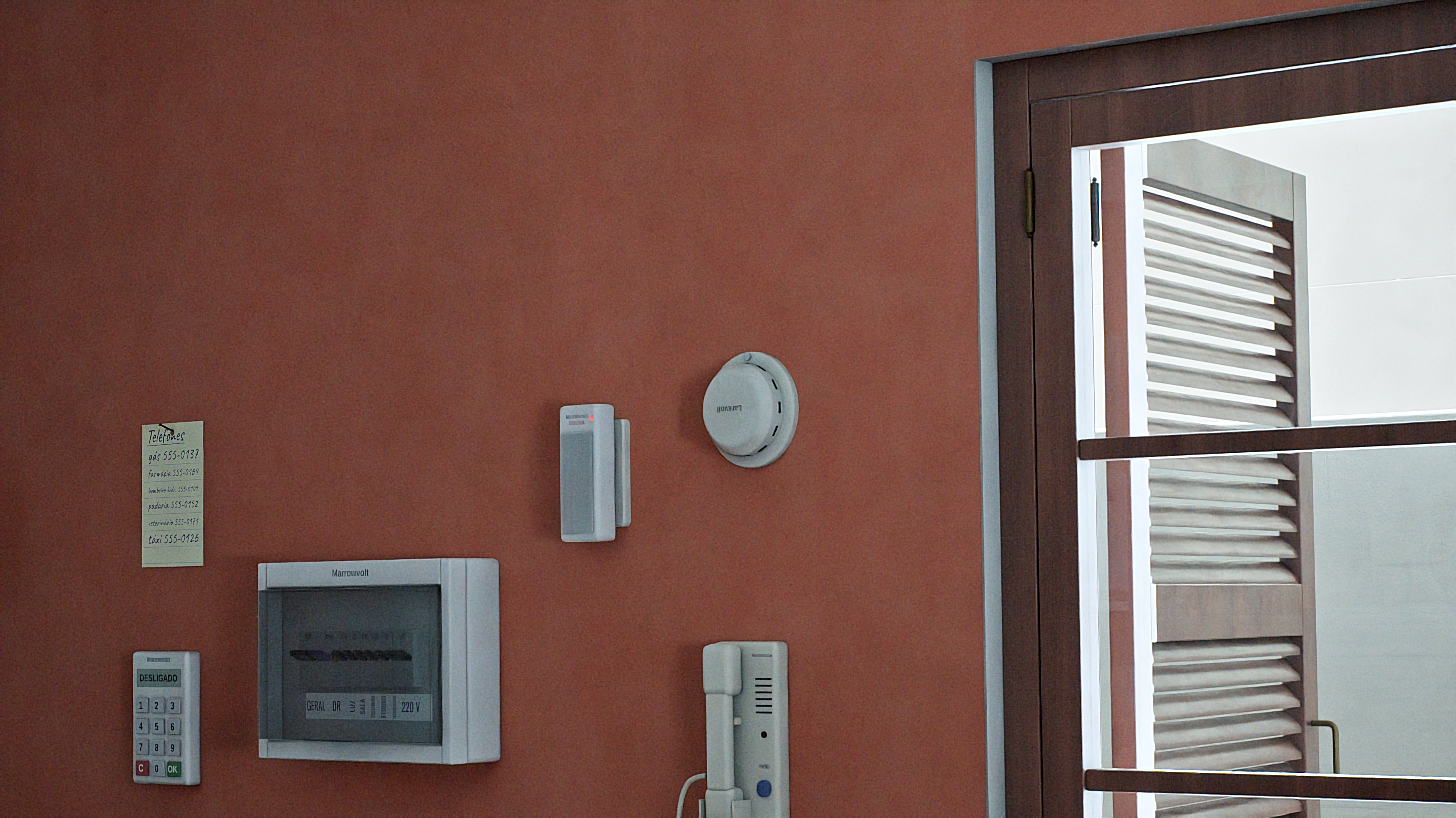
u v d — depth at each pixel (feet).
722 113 11.849
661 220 12.026
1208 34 10.616
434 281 12.804
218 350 13.640
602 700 12.134
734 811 11.478
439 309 12.780
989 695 11.007
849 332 11.424
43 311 14.427
